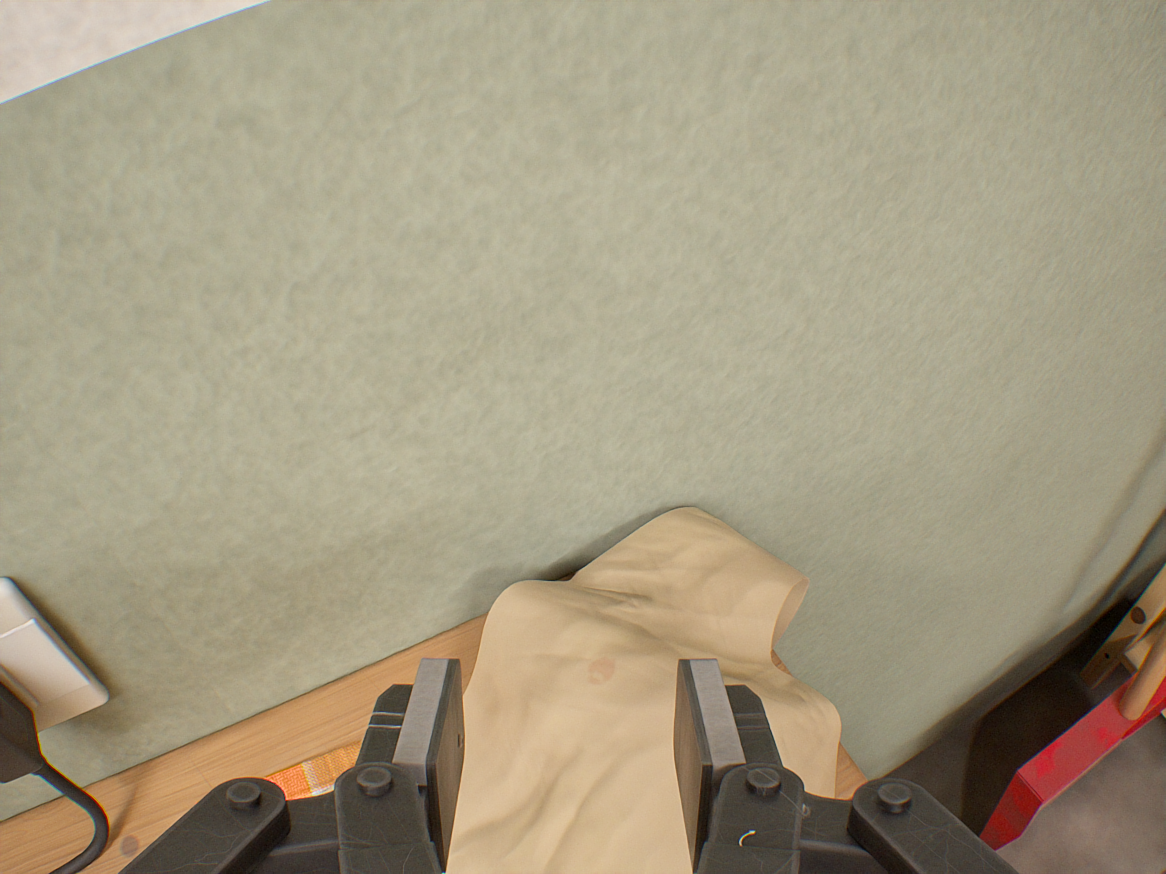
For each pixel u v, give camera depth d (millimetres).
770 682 349
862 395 450
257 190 226
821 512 517
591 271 306
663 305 334
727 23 259
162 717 357
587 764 318
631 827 301
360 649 391
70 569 278
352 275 261
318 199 238
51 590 280
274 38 199
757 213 324
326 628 369
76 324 223
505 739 353
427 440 324
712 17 255
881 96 311
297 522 319
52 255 206
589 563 395
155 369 247
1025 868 1145
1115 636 1218
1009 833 995
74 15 170
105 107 189
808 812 133
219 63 197
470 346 303
